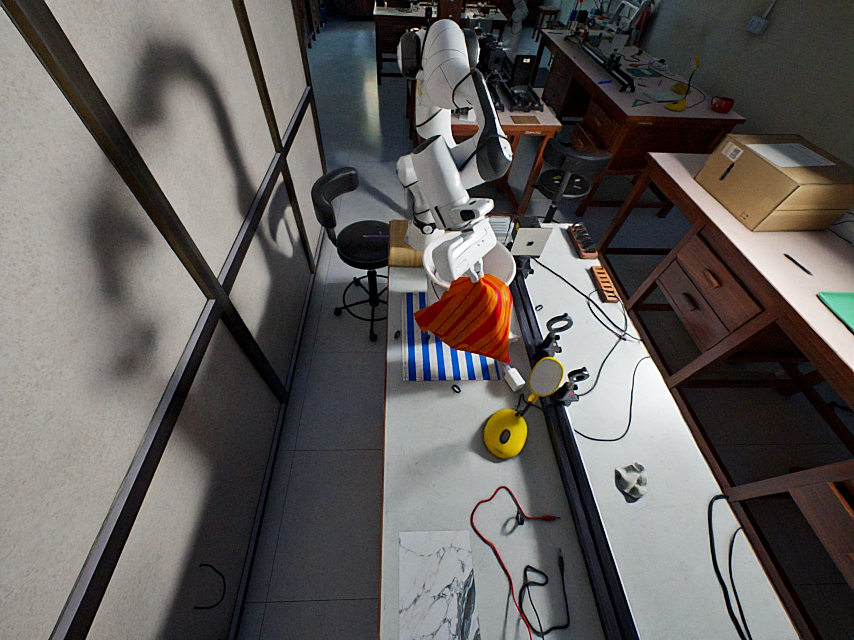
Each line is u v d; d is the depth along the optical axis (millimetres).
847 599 1432
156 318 883
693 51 3511
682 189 1787
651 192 3391
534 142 3984
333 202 3080
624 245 2852
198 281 1054
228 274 1209
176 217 923
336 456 1713
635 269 2670
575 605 717
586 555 736
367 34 6621
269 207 1658
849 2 2298
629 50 3420
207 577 1128
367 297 2383
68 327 647
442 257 691
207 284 1075
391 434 927
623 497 851
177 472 971
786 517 1617
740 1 3030
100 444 718
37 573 593
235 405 1318
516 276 1235
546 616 704
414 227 1335
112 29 743
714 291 1618
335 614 1342
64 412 640
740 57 3028
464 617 698
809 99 2519
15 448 558
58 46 600
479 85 704
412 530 790
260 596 1367
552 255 1416
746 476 1727
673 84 2823
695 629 701
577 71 3040
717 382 1899
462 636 680
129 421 796
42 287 599
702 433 1711
